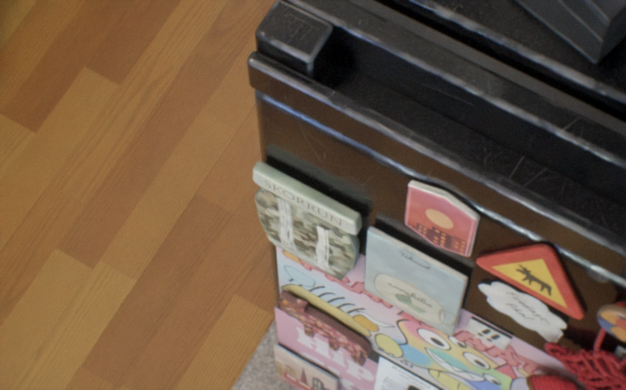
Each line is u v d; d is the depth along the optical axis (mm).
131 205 2123
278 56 628
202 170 2145
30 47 2244
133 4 2274
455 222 641
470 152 631
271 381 1071
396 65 625
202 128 2175
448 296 715
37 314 2054
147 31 2252
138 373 2012
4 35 2255
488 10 622
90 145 2168
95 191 2135
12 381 2012
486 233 643
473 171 605
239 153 2156
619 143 595
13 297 2066
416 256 696
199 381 2005
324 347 927
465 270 692
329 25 624
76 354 2026
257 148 2159
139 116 2187
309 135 660
